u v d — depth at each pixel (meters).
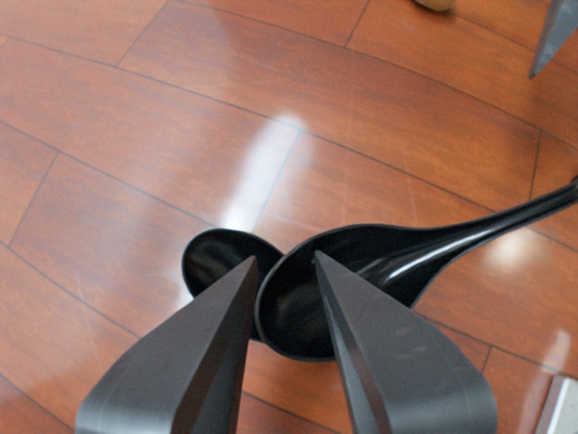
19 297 0.178
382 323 0.072
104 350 0.170
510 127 0.200
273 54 0.218
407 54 0.216
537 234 0.180
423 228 0.130
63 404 0.161
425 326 0.069
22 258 0.185
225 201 0.191
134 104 0.211
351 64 0.214
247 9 0.231
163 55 0.222
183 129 0.204
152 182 0.196
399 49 0.217
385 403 0.050
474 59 0.215
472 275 0.176
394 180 0.192
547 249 0.178
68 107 0.214
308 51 0.218
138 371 0.061
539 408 0.153
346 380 0.087
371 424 0.078
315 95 0.208
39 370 0.166
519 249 0.178
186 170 0.197
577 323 0.165
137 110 0.210
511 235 0.181
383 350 0.063
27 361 0.168
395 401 0.050
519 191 0.188
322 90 0.209
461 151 0.196
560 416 0.140
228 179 0.194
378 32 0.222
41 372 0.166
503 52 0.217
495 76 0.211
